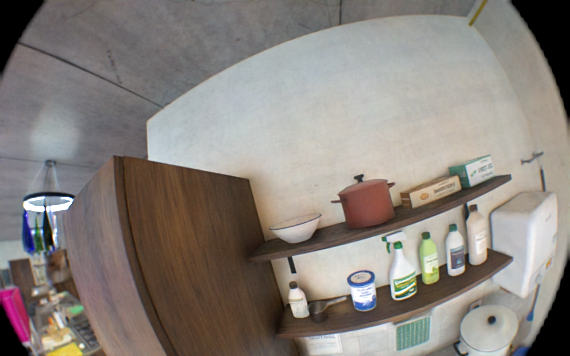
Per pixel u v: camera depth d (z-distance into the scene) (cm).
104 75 53.6
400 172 62.5
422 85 58.9
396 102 62.9
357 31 67.1
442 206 38.6
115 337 24.5
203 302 31.6
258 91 80.4
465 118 52.6
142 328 20.0
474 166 40.5
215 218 46.2
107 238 22.3
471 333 29.5
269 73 79.2
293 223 70.4
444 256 55.0
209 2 45.1
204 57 73.3
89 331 100.1
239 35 66.5
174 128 95.2
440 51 54.4
